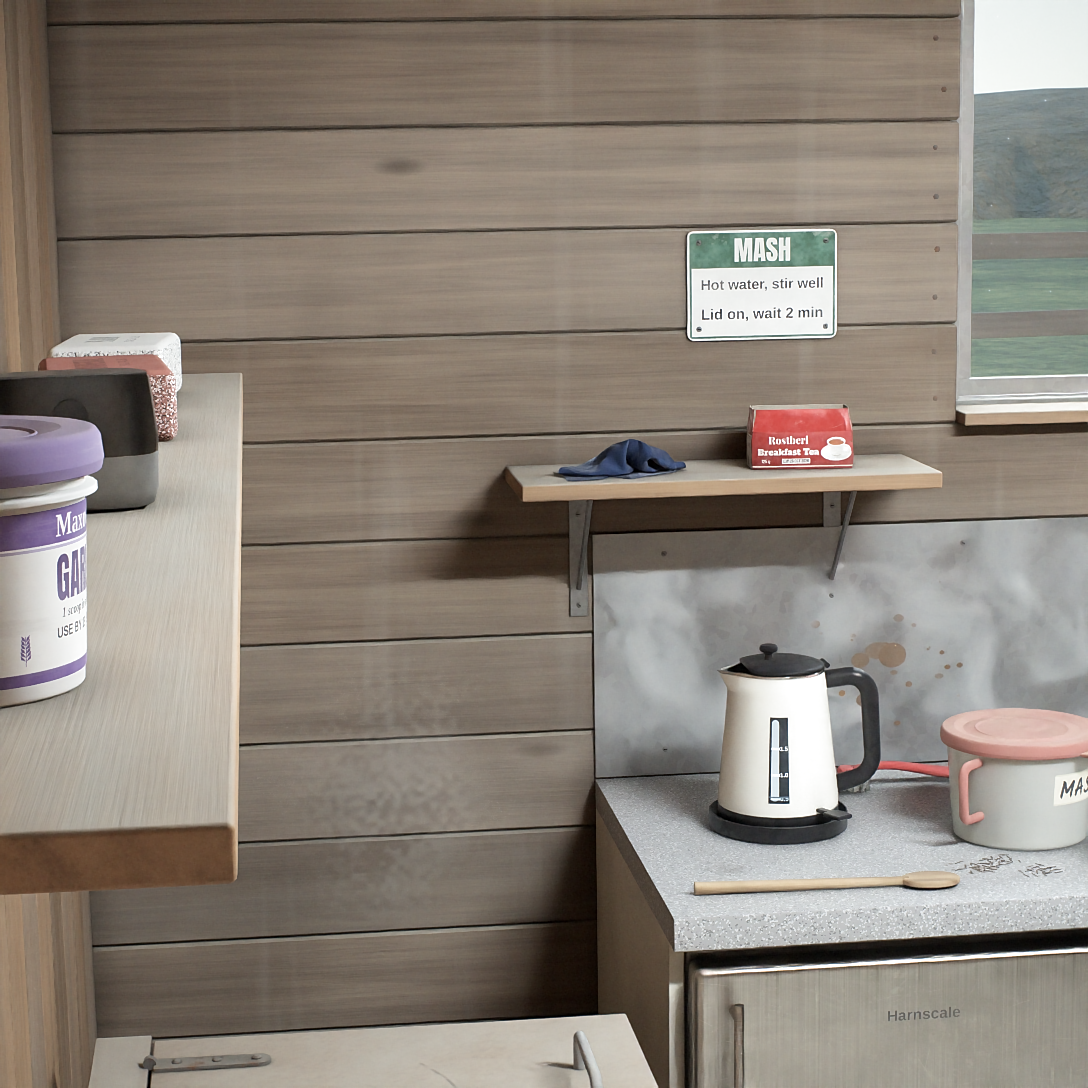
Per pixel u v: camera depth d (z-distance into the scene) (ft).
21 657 3.118
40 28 9.579
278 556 10.425
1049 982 9.014
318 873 10.691
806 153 10.426
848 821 10.026
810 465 10.211
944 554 10.796
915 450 10.709
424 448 10.424
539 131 10.262
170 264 10.154
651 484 9.911
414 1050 8.305
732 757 9.818
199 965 10.688
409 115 10.177
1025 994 9.010
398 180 10.221
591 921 10.901
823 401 10.619
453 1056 8.244
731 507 10.645
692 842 9.758
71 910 9.561
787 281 10.492
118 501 4.843
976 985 8.978
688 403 10.543
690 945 8.805
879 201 10.503
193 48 10.016
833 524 10.709
